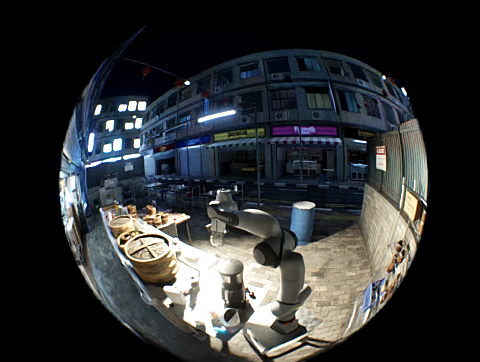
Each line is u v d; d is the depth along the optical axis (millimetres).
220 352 463
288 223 3711
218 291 790
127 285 1155
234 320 502
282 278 524
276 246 556
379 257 1079
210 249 2721
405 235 451
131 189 5964
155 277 739
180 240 2989
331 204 4717
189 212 4752
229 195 930
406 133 490
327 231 2995
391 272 424
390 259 657
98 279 597
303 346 397
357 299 746
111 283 886
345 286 1238
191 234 3296
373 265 1185
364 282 1060
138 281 651
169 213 2461
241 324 500
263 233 609
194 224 3853
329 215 3856
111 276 1078
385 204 1362
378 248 1251
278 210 4685
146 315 734
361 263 1547
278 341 395
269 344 377
